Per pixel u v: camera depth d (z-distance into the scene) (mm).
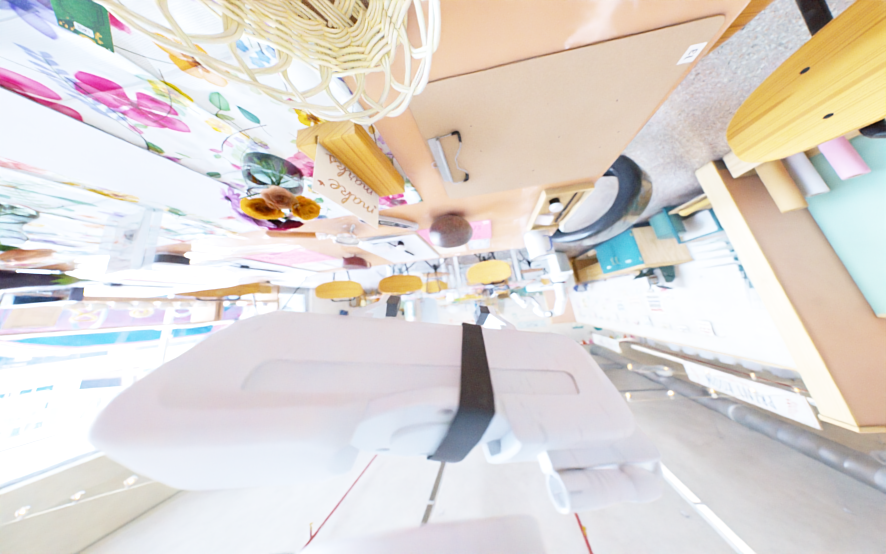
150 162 283
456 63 208
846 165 960
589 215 2082
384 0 155
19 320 1703
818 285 1134
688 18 191
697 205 1804
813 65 325
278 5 156
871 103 294
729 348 2118
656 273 2452
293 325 96
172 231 482
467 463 2448
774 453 2156
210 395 60
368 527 1823
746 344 1964
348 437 58
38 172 285
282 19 160
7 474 1638
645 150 1186
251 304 3205
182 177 316
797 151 362
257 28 156
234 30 148
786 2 602
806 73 332
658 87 252
